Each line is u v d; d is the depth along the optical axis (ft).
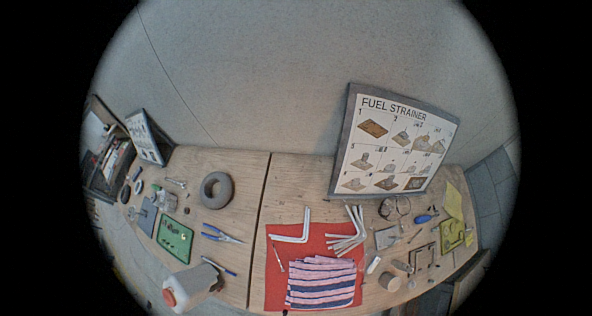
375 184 1.153
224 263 0.883
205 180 1.251
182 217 1.093
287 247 1.036
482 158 1.018
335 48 0.559
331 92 0.835
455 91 0.478
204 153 1.634
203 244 0.962
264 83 0.810
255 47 0.576
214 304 1.704
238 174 1.464
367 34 0.443
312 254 0.996
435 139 0.815
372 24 0.385
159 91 0.741
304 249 1.026
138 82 0.547
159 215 1.031
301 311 0.629
